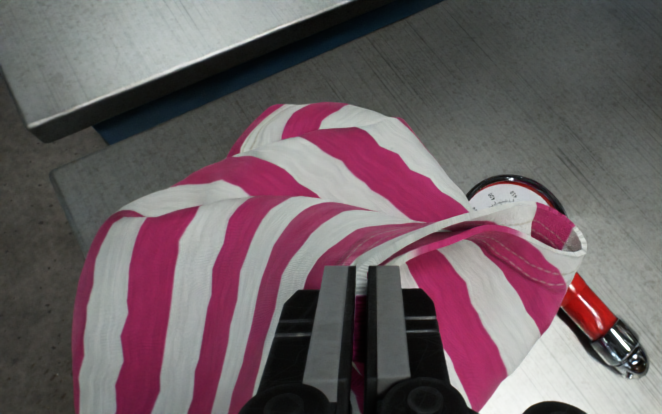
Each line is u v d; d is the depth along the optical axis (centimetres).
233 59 31.7
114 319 20.4
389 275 10.1
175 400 19.6
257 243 18.5
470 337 20.1
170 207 24.1
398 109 30.6
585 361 25.0
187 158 26.8
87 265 21.3
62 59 28.5
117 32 30.0
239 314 18.0
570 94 33.4
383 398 7.4
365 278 11.0
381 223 16.5
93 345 20.6
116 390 20.4
